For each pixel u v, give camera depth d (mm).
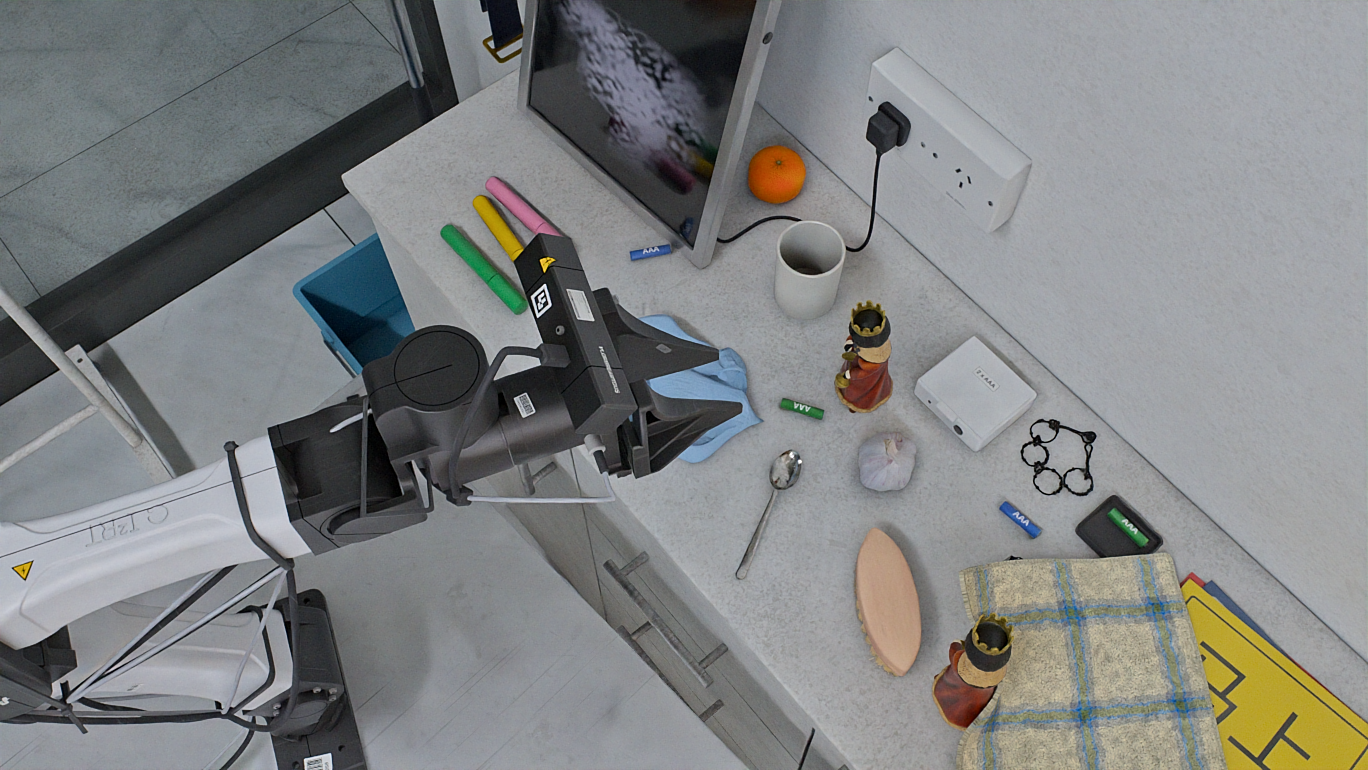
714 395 1256
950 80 1146
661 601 1441
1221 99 905
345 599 1176
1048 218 1150
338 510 761
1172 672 1135
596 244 1366
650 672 1144
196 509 756
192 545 753
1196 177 970
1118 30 945
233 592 1179
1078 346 1232
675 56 1211
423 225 1377
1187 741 1107
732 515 1220
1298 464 1072
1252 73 869
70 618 770
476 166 1414
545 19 1331
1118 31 946
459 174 1409
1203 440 1159
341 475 766
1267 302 988
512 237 1350
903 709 1133
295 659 832
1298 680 1136
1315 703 1126
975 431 1228
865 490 1232
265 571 1189
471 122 1443
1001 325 1322
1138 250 1075
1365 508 1037
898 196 1335
